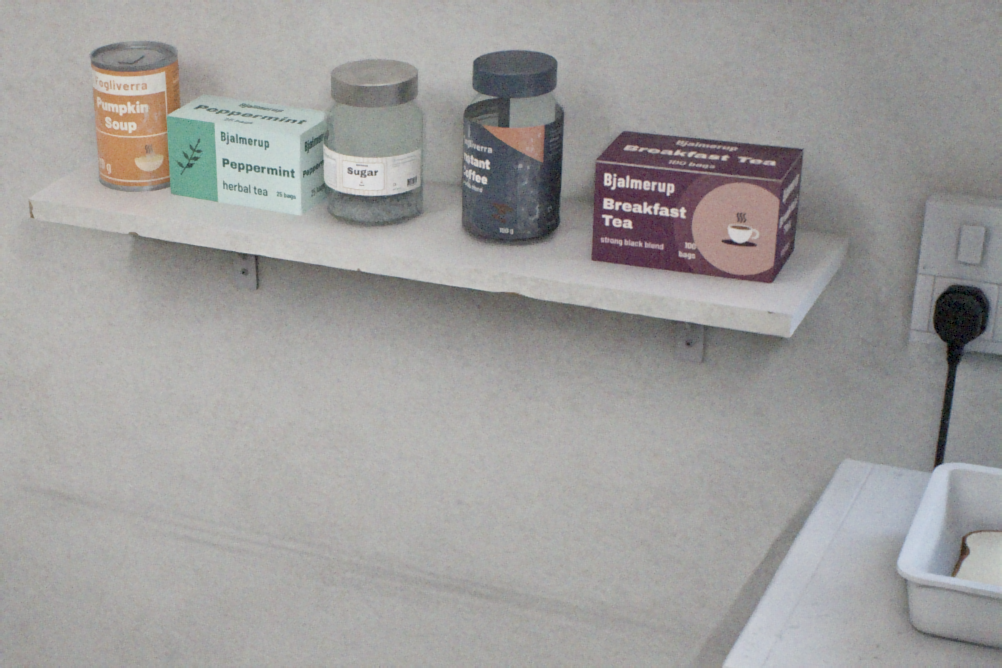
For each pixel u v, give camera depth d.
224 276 1.969
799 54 1.637
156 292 2.013
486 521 1.952
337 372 1.957
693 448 1.822
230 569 2.118
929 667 1.367
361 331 1.926
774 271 1.598
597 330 1.815
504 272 1.639
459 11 1.749
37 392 2.135
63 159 1.997
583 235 1.701
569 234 1.704
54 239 2.042
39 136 1.998
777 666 1.372
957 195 1.614
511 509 1.933
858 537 1.518
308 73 1.838
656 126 1.714
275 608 2.113
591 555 1.915
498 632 1.999
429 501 1.971
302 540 2.060
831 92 1.639
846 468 1.611
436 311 1.880
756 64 1.656
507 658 2.007
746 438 1.795
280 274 1.940
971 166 1.615
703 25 1.661
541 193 1.667
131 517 2.149
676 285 1.603
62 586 2.234
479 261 1.660
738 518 1.831
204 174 1.793
